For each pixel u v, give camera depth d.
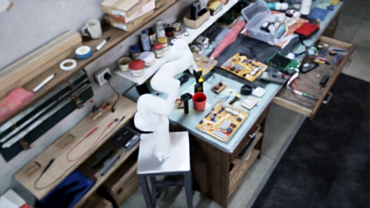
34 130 1.971
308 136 3.121
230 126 2.213
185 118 2.316
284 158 2.958
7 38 1.634
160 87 1.649
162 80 1.645
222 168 2.305
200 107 2.313
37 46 1.786
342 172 2.823
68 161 2.022
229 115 2.286
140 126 1.821
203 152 2.333
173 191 2.784
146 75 2.271
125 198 2.735
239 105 2.378
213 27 3.153
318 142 3.065
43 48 1.776
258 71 2.604
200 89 2.375
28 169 1.977
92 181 2.273
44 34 1.794
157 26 2.496
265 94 2.445
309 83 2.612
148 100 1.639
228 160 2.196
